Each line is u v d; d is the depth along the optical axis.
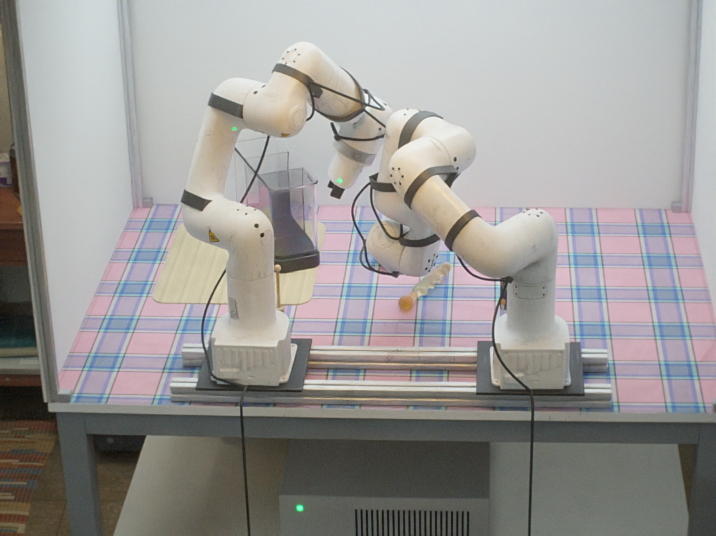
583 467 3.655
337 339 3.168
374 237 3.080
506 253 2.783
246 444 3.772
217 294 3.332
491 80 3.544
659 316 3.213
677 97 3.528
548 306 2.905
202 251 3.501
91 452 3.067
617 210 3.634
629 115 3.553
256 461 3.710
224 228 2.896
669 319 3.202
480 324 3.205
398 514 3.336
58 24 3.034
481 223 2.792
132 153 3.651
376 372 3.057
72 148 3.154
